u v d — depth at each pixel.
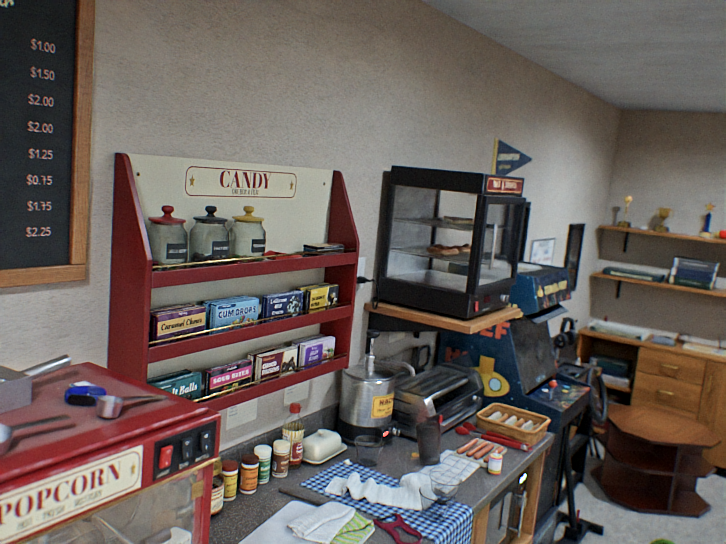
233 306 1.726
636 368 4.789
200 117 1.661
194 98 1.636
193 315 1.614
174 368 1.709
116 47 1.436
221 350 1.843
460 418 2.555
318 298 2.031
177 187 1.623
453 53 2.716
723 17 2.295
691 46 2.780
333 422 2.365
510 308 2.588
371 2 2.187
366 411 2.243
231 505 1.817
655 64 3.237
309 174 2.043
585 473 4.411
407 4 2.370
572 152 4.269
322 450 2.124
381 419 2.265
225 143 1.746
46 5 1.282
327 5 2.002
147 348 1.475
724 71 3.249
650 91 4.104
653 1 2.183
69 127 1.361
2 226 1.279
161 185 1.582
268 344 2.009
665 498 3.972
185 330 1.600
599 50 3.034
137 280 1.458
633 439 4.176
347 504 1.878
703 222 4.875
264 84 1.832
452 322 2.253
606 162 5.015
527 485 2.624
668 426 4.126
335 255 2.022
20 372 1.132
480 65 2.943
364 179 2.319
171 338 1.530
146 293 1.448
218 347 1.831
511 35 2.895
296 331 2.116
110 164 1.469
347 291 2.148
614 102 4.773
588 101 4.382
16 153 1.279
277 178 1.922
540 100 3.636
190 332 1.615
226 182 1.756
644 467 3.933
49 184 1.345
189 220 1.672
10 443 0.952
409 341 2.798
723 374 4.485
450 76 2.726
